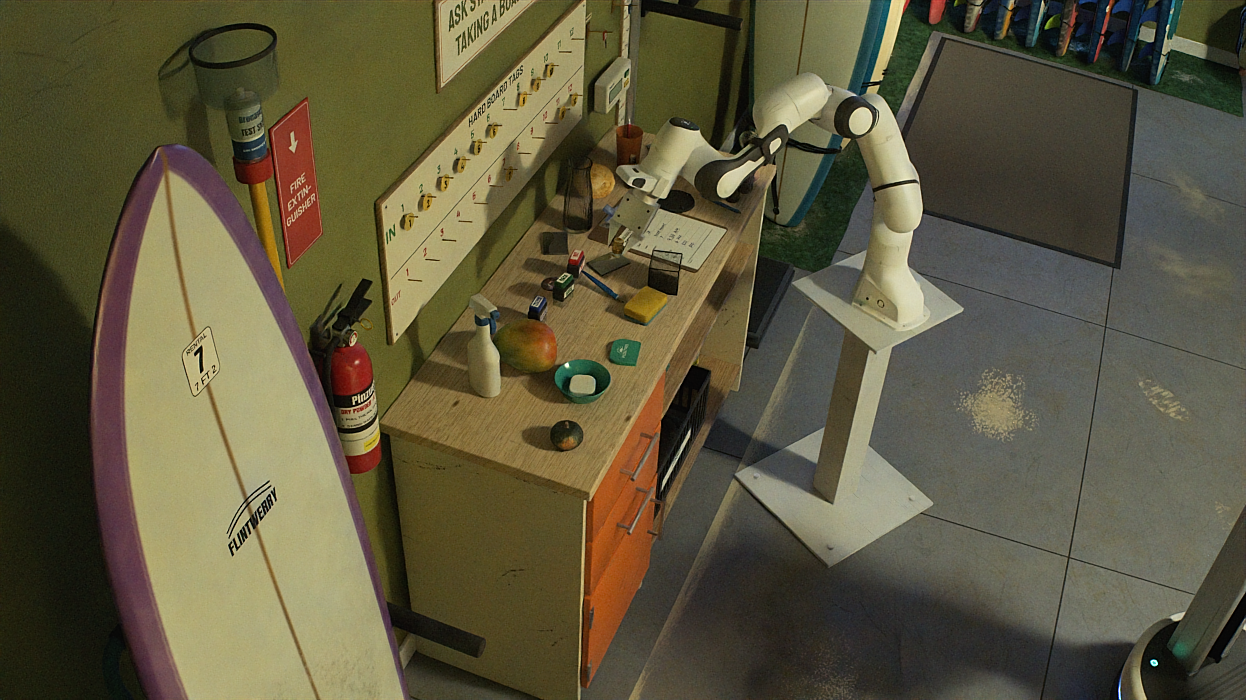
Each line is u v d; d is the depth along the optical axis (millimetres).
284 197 2191
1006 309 4722
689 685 3427
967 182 5352
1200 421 4313
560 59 3236
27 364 1651
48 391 1712
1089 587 3734
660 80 4187
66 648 1901
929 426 4230
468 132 2834
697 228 3447
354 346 2460
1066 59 6318
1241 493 4054
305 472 1803
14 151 1505
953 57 6217
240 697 1737
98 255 1742
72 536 1854
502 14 2826
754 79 4790
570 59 3304
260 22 1959
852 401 3654
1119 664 3519
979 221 5138
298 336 1744
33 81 1498
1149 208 5319
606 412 2910
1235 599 2933
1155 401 4379
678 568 3732
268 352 1659
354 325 2609
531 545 2948
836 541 3820
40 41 1486
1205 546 3871
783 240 4959
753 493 3954
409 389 2933
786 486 3979
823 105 2977
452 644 2215
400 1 2379
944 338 4575
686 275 3300
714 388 4140
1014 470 4094
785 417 4228
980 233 5082
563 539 2888
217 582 1633
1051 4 6683
